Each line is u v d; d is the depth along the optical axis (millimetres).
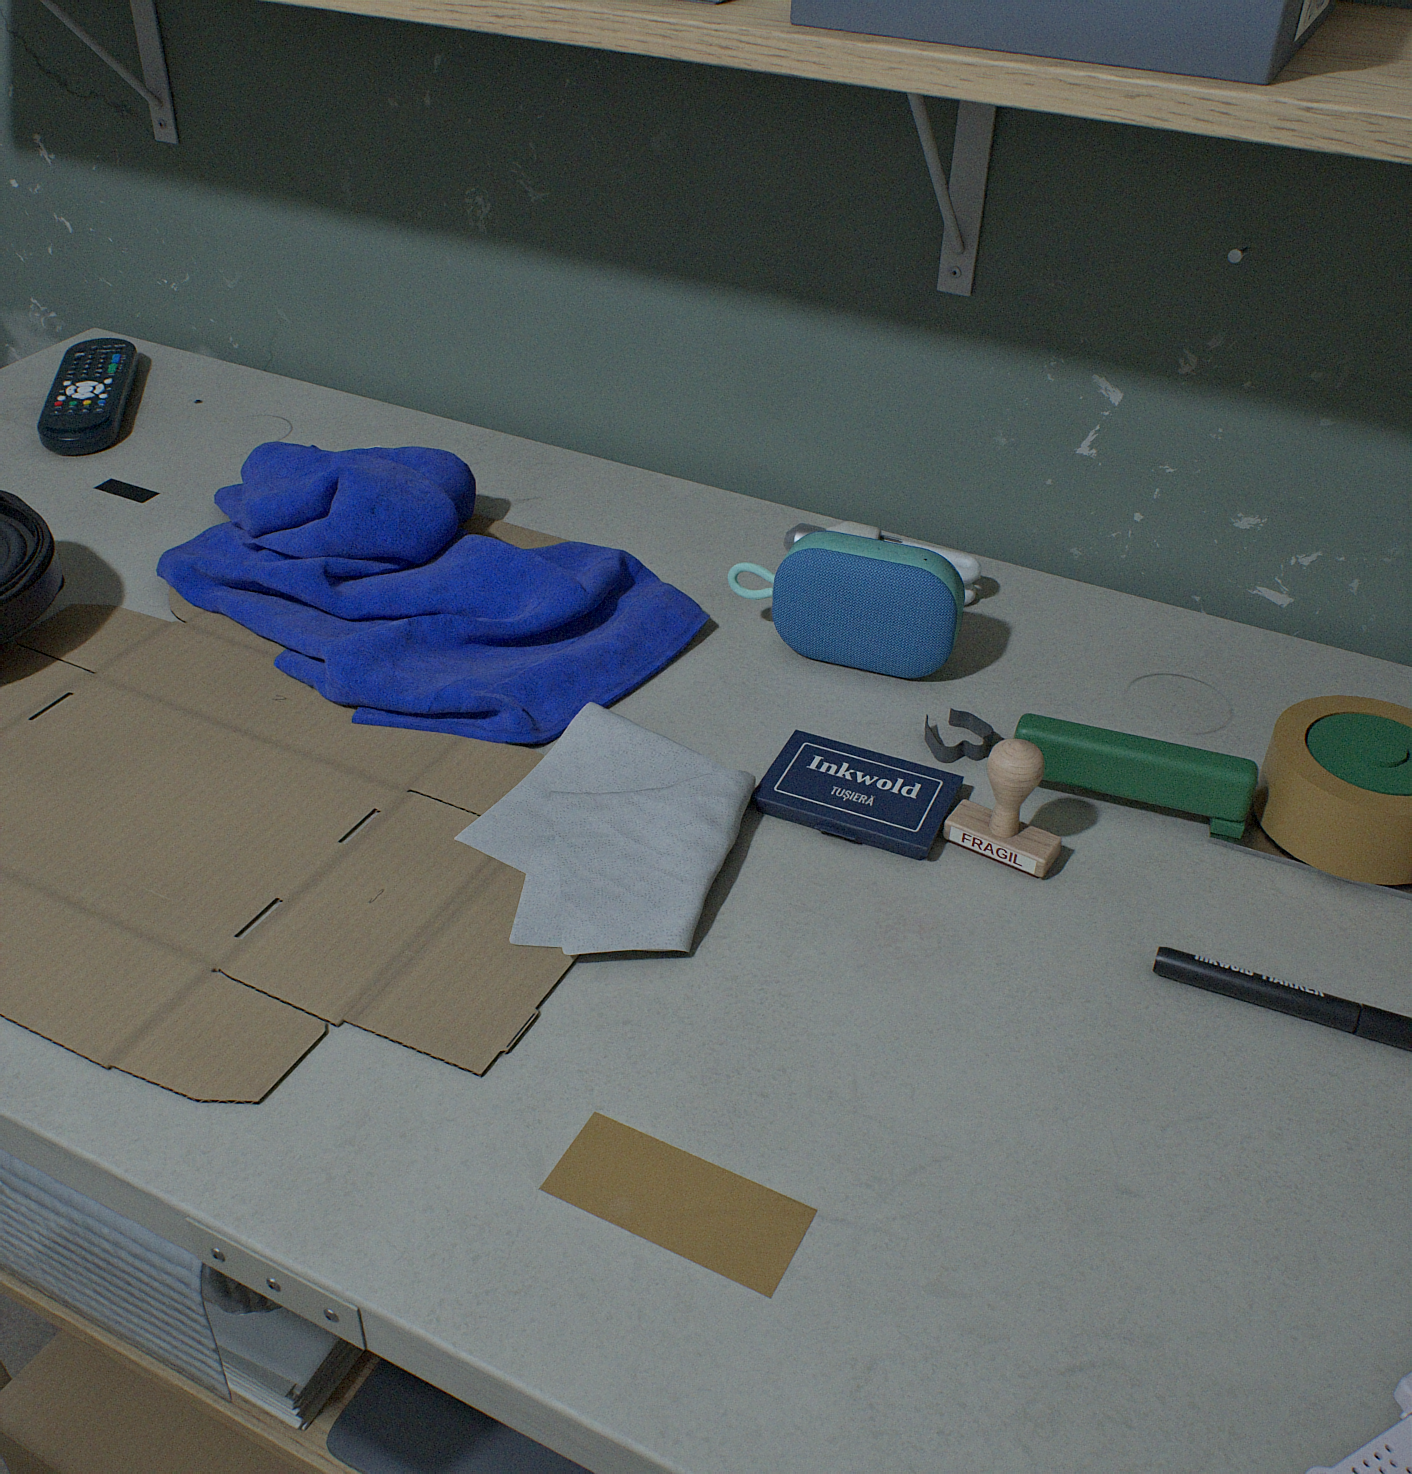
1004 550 1102
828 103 989
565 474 1181
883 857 820
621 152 1078
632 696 939
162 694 927
